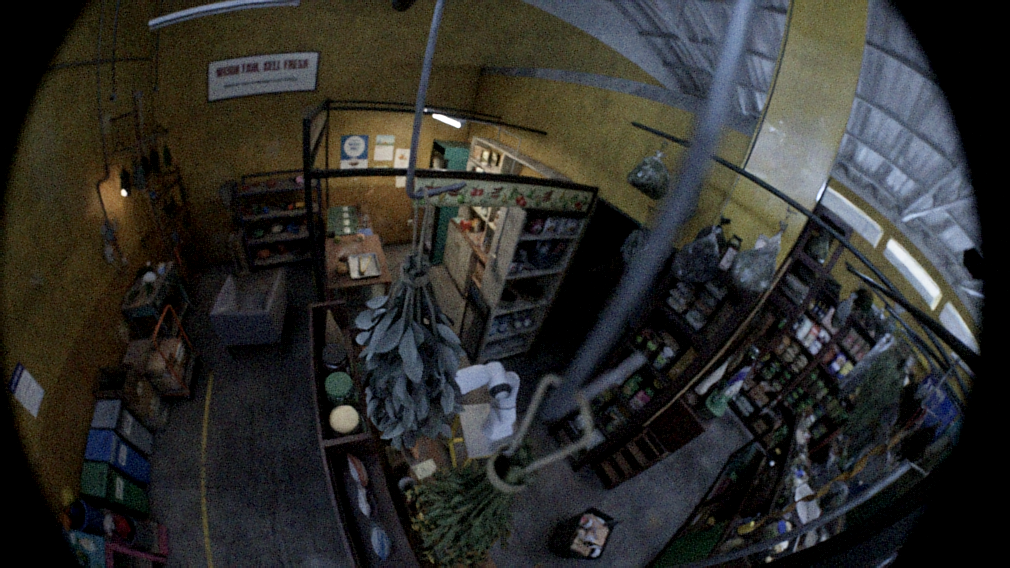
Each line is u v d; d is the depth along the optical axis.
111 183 1.089
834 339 1.835
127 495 0.598
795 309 1.198
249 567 0.948
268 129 2.687
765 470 1.432
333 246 2.112
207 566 0.754
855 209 2.545
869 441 1.747
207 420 1.700
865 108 1.092
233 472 1.485
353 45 2.542
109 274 1.186
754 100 3.580
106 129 0.804
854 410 0.524
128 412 0.999
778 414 2.596
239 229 3.157
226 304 2.092
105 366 0.945
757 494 1.234
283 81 2.392
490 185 1.747
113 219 1.134
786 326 1.249
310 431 2.078
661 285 1.516
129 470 0.751
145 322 1.783
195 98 1.834
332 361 1.006
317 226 3.645
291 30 2.022
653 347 1.626
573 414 2.527
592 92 2.027
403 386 0.297
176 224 2.553
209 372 2.067
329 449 0.756
